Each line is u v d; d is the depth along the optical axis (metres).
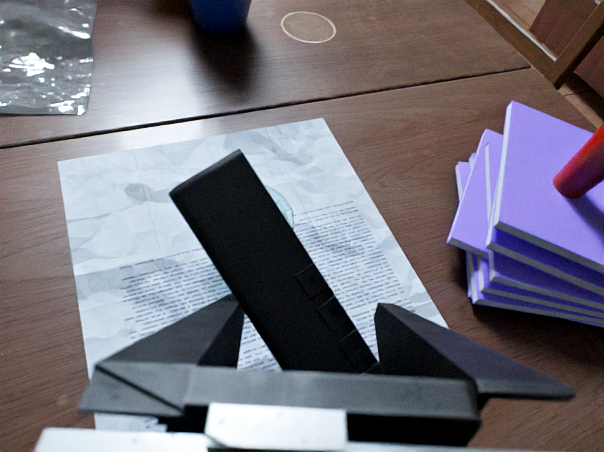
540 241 0.356
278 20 0.629
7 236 0.379
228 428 0.072
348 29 0.640
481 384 0.086
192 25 0.593
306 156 0.482
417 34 0.658
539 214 0.367
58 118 0.465
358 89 0.563
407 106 0.557
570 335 0.399
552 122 0.444
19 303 0.348
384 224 0.443
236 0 0.544
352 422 0.078
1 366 0.320
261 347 0.353
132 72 0.522
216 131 0.486
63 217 0.397
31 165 0.425
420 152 0.511
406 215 0.454
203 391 0.076
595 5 0.860
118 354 0.089
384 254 0.422
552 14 1.953
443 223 0.454
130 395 0.080
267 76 0.553
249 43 0.588
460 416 0.076
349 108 0.539
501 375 0.091
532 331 0.396
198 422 0.079
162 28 0.580
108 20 0.574
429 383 0.080
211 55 0.562
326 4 0.672
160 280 0.375
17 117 0.458
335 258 0.411
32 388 0.314
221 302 0.157
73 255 0.377
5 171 0.417
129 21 0.579
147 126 0.479
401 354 0.141
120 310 0.355
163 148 0.460
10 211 0.394
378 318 0.178
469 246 0.398
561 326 0.403
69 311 0.349
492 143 0.466
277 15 0.636
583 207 0.383
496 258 0.379
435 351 0.110
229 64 0.556
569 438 0.346
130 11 0.592
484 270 0.393
